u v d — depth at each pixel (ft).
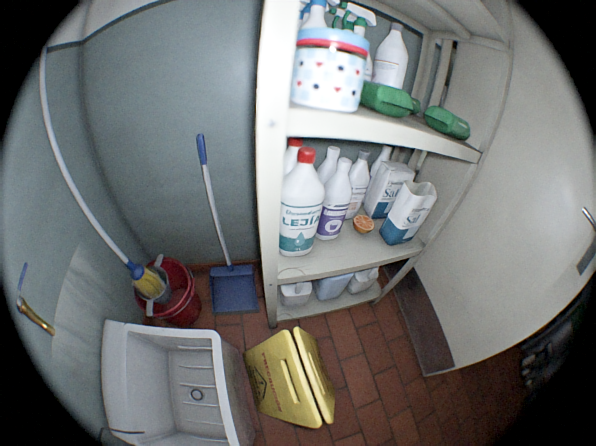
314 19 0.723
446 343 1.716
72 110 0.701
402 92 0.886
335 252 1.824
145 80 1.105
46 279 0.437
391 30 0.901
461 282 1.751
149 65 1.018
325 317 2.870
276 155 0.789
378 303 3.100
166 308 2.501
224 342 1.596
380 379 2.002
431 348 1.970
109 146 1.358
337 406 1.695
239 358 2.149
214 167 2.004
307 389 0.701
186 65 1.178
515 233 1.030
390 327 2.722
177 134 1.618
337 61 0.619
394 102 0.899
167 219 2.298
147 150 1.602
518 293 0.856
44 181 0.507
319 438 1.254
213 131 1.725
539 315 0.464
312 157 1.175
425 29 1.098
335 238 1.965
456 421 0.871
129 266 1.623
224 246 2.596
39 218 0.452
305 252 1.726
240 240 2.918
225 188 2.229
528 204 0.858
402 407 1.530
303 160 1.180
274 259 1.304
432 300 2.230
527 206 0.873
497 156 1.215
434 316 2.111
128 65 0.900
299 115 0.701
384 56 1.051
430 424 1.076
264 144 0.742
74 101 0.679
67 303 0.646
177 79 1.241
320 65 0.644
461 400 1.231
